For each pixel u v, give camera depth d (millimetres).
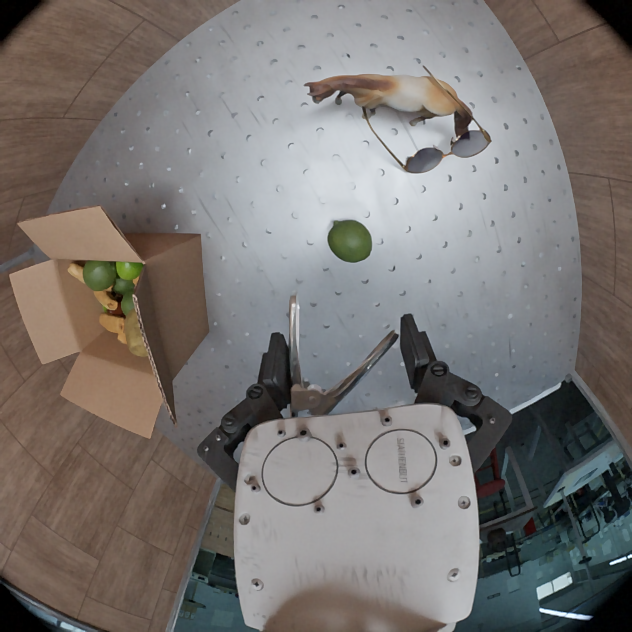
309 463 92
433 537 59
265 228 421
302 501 80
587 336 400
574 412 1584
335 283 455
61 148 292
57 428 434
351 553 61
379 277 441
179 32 229
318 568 58
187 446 787
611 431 291
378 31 239
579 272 371
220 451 119
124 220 430
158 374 271
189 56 273
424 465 82
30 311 296
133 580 347
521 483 1428
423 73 269
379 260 427
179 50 264
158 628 264
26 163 231
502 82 243
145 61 253
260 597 51
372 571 54
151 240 386
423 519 65
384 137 333
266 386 144
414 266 425
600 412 343
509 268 400
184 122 338
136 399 359
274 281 464
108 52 173
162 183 392
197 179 388
